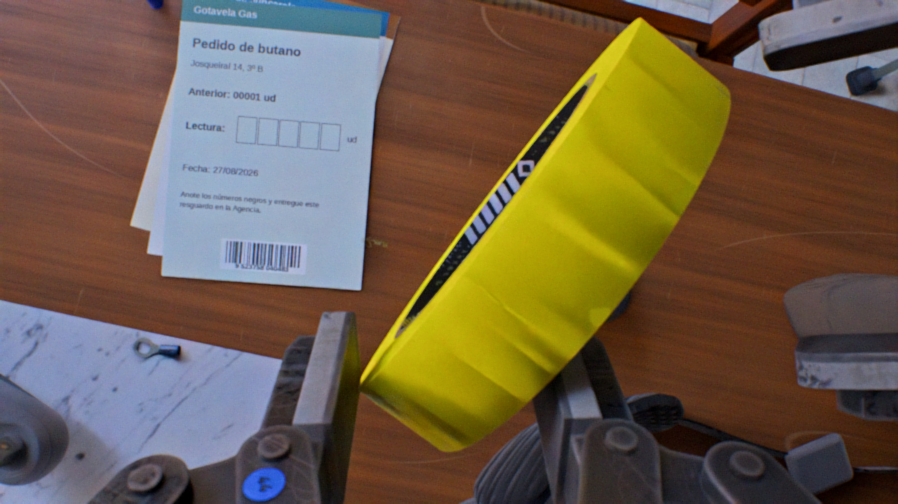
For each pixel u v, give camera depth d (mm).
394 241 338
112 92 325
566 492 114
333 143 332
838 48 119
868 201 357
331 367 119
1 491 324
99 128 325
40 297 325
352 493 339
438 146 338
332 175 332
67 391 326
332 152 332
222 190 329
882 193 357
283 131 330
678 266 349
